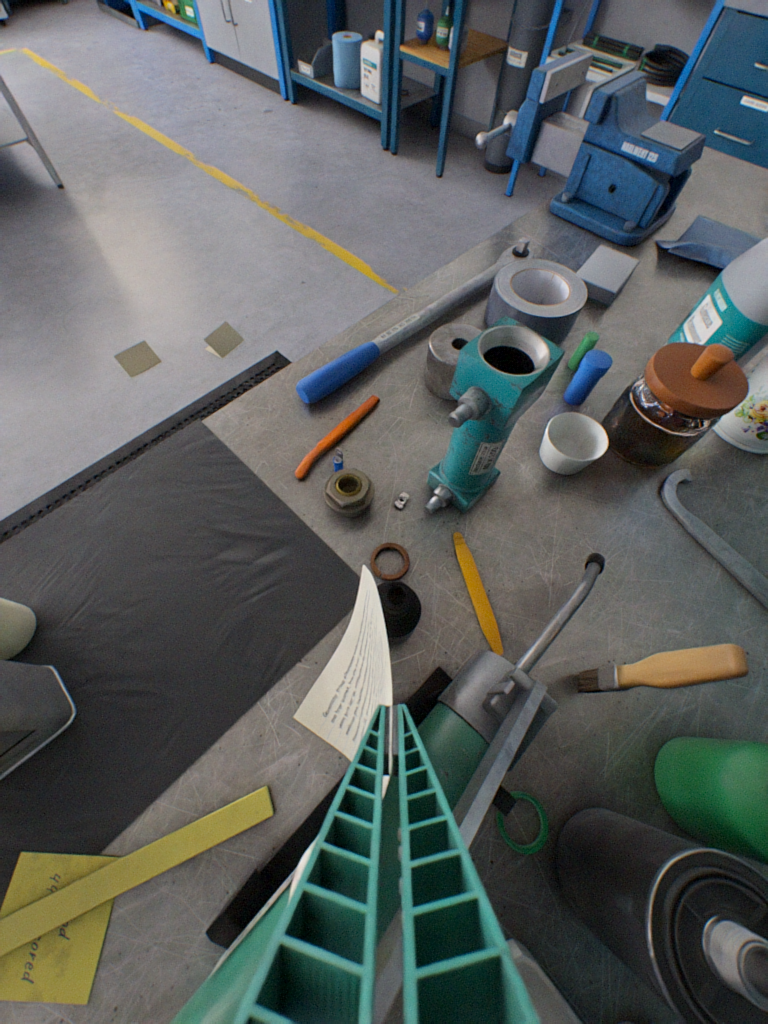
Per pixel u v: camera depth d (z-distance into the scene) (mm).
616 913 217
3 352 1763
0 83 1984
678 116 1640
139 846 296
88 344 1796
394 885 207
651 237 672
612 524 425
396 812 221
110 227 2212
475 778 181
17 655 353
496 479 431
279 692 345
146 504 424
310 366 521
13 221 2219
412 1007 56
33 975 264
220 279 2024
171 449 456
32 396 1653
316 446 455
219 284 2006
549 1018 258
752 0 1342
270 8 2608
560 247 654
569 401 498
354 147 2689
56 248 2115
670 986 183
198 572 391
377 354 510
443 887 82
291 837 295
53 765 317
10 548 398
